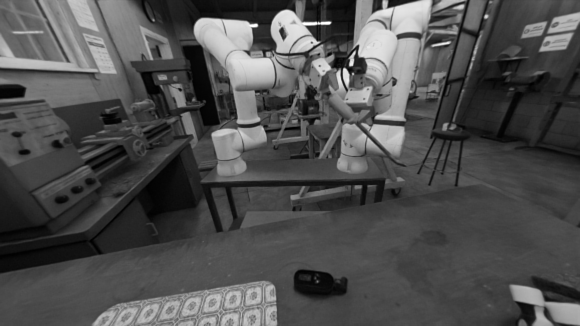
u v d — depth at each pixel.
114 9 2.203
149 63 2.283
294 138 3.529
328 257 0.443
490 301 0.340
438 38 11.848
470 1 2.721
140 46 2.625
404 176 2.391
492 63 3.503
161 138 1.854
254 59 0.600
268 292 0.376
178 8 4.399
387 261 0.424
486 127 3.737
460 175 2.323
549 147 2.708
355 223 0.536
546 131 2.760
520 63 3.140
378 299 0.355
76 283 0.426
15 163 0.698
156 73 2.368
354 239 0.486
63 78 1.495
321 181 1.117
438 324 0.314
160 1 3.478
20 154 0.713
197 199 2.155
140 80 2.512
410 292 0.362
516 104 3.040
